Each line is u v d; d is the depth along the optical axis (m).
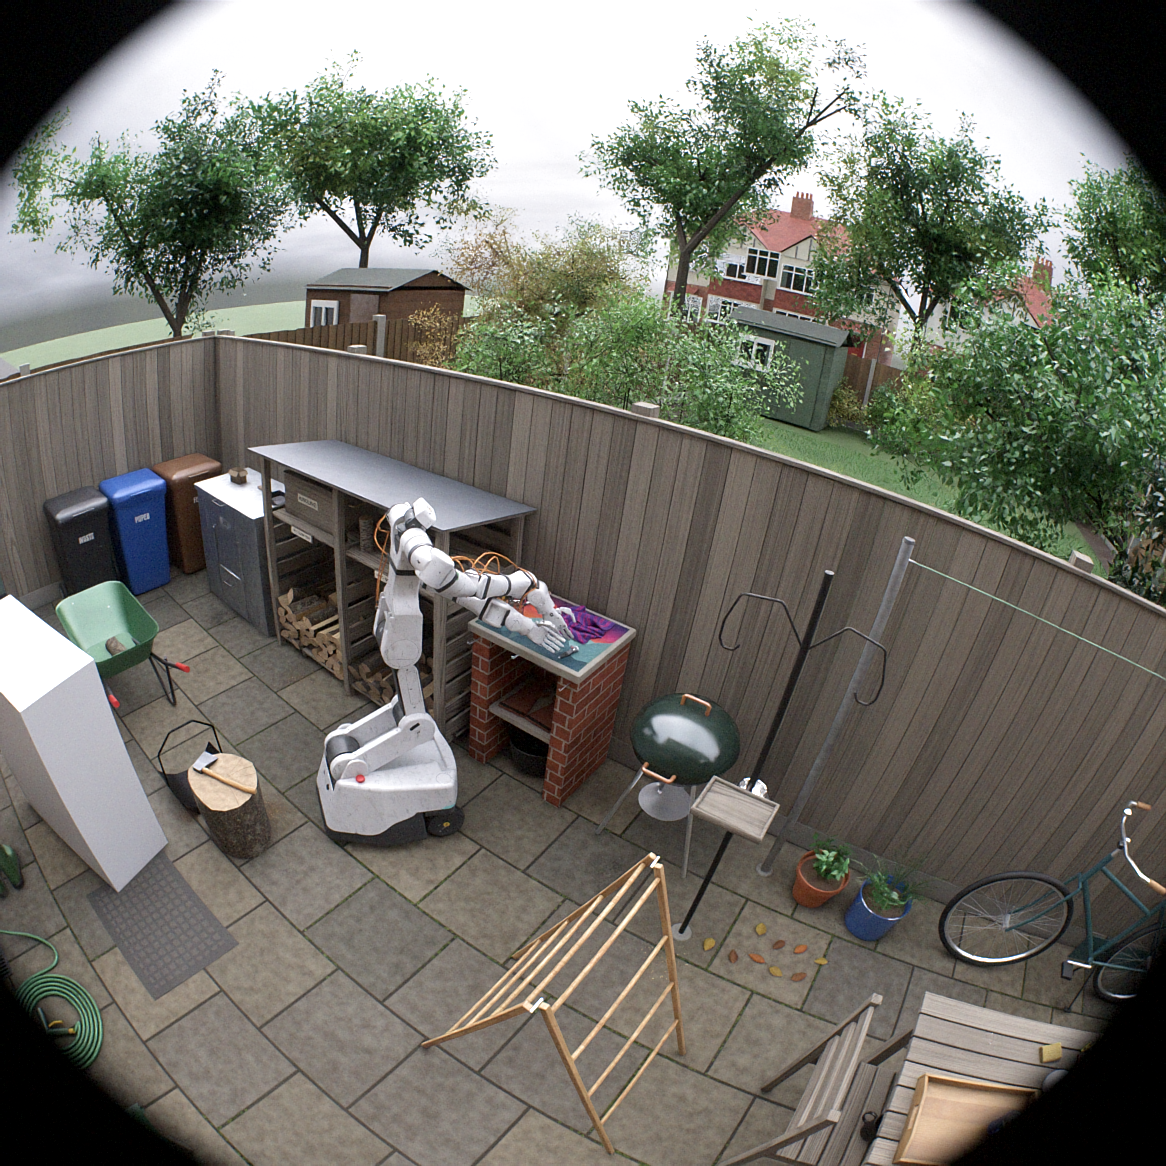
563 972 2.145
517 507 3.021
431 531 3.467
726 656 2.762
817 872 2.445
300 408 3.904
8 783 2.183
